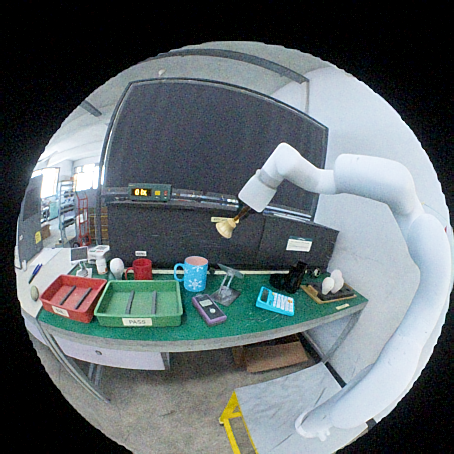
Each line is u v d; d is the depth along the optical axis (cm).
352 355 82.1
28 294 24.0
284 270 94.4
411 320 12.5
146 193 61.3
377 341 66.5
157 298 55.1
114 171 68.6
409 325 12.6
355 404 11.9
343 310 65.8
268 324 53.1
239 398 37.4
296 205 114.1
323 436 19.0
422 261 10.9
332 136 96.3
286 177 35.6
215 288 69.7
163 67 83.9
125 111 52.5
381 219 71.5
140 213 59.6
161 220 63.8
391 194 15.8
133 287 53.8
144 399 64.6
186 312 52.3
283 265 92.6
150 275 60.8
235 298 64.4
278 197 106.9
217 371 99.8
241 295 67.9
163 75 108.9
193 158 81.0
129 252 64.3
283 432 25.5
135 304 49.0
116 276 55.9
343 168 22.0
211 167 86.0
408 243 14.3
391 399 6.3
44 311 26.3
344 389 22.6
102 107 139.8
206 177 87.7
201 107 67.3
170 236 67.9
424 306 10.3
